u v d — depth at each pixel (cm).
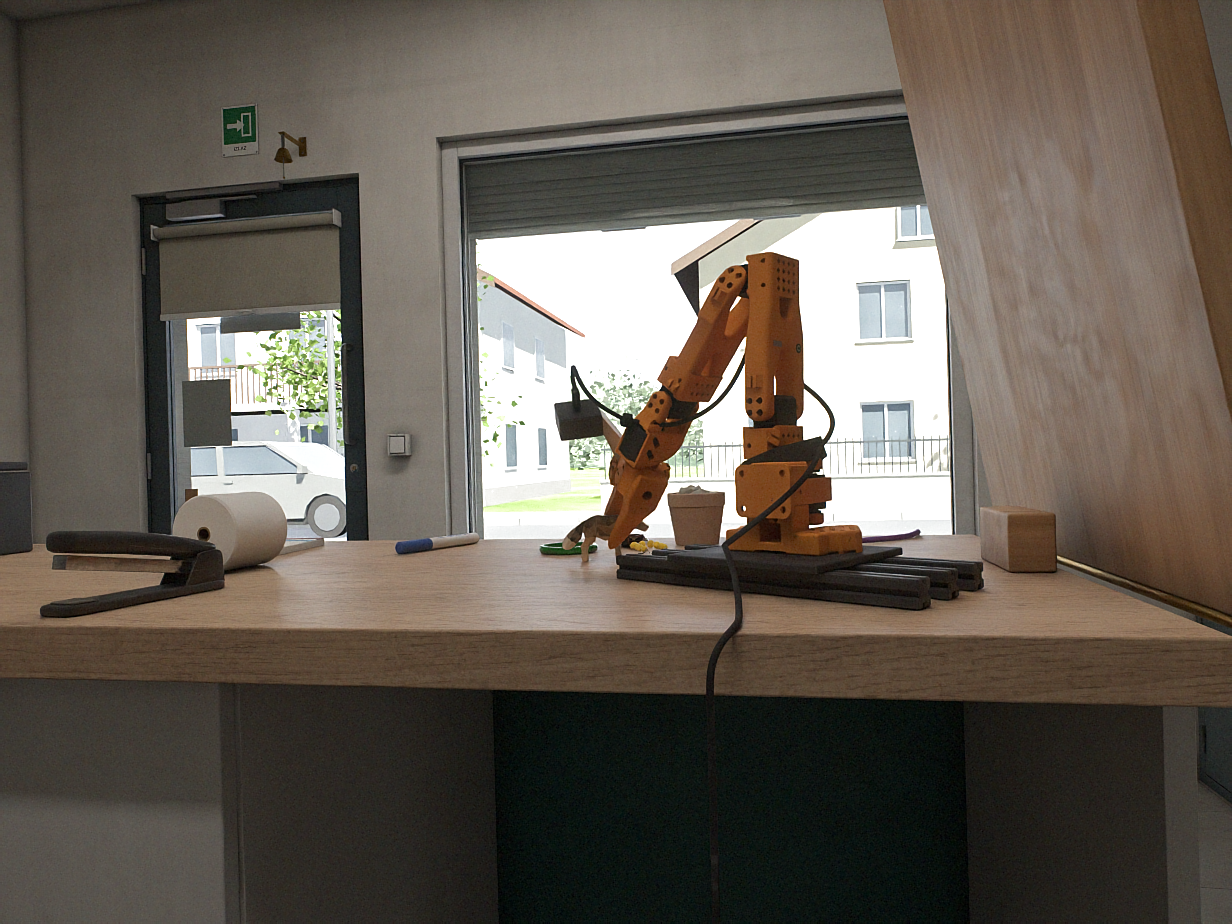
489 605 61.5
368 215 306.4
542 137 299.5
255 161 314.7
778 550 65.9
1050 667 46.5
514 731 114.8
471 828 106.0
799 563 60.0
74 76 328.9
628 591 66.2
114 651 57.4
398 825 85.9
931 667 47.6
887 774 105.8
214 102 317.7
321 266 313.1
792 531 65.1
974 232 86.1
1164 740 50.0
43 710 61.9
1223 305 45.7
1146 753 52.3
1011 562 70.2
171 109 321.1
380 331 305.8
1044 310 70.7
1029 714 76.6
